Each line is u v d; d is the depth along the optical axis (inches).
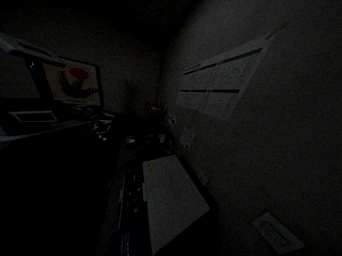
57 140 30.43
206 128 19.41
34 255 22.24
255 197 11.48
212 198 17.56
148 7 27.49
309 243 7.95
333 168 7.08
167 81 42.79
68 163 35.76
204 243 19.18
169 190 16.10
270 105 10.42
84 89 41.52
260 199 11.04
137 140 40.90
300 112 8.54
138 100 55.39
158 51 48.00
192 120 24.05
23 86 33.78
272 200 10.10
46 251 22.99
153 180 17.50
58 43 32.80
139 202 14.32
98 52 38.33
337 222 6.90
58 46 33.10
